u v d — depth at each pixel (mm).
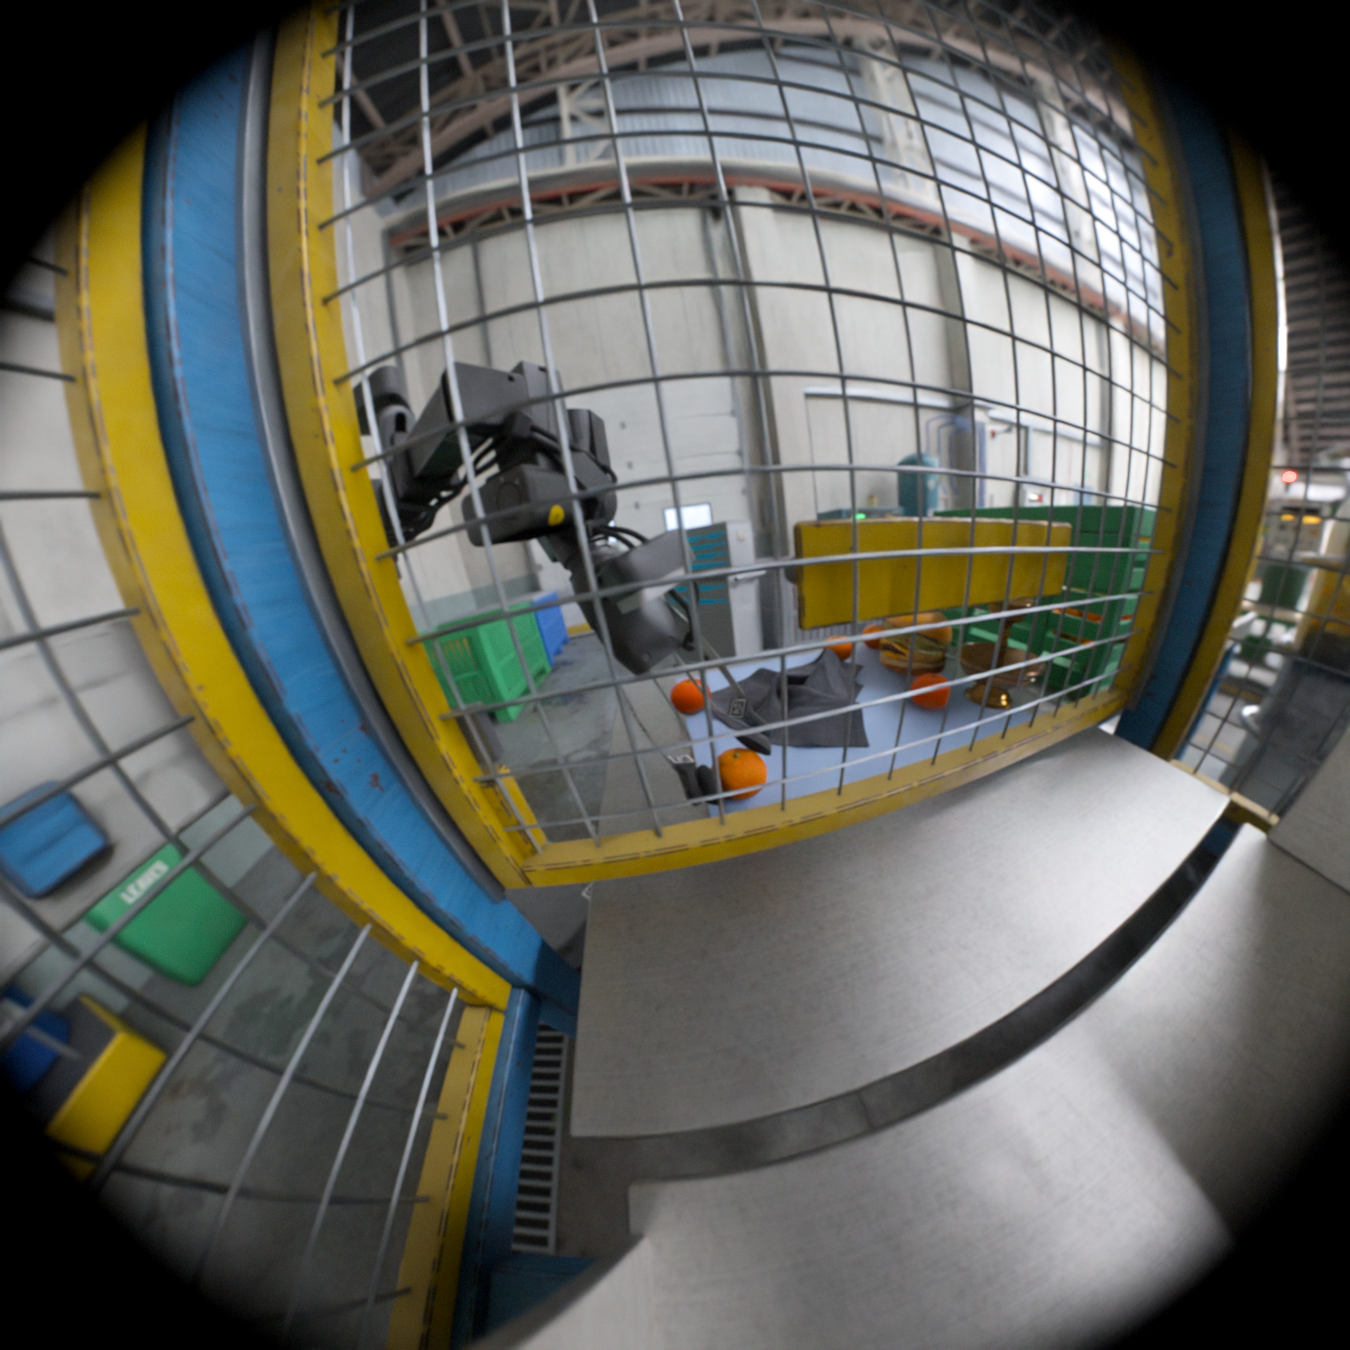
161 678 54
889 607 170
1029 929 126
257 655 82
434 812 166
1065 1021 80
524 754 1794
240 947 598
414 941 134
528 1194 254
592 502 206
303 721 99
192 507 54
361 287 1537
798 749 341
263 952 610
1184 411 104
